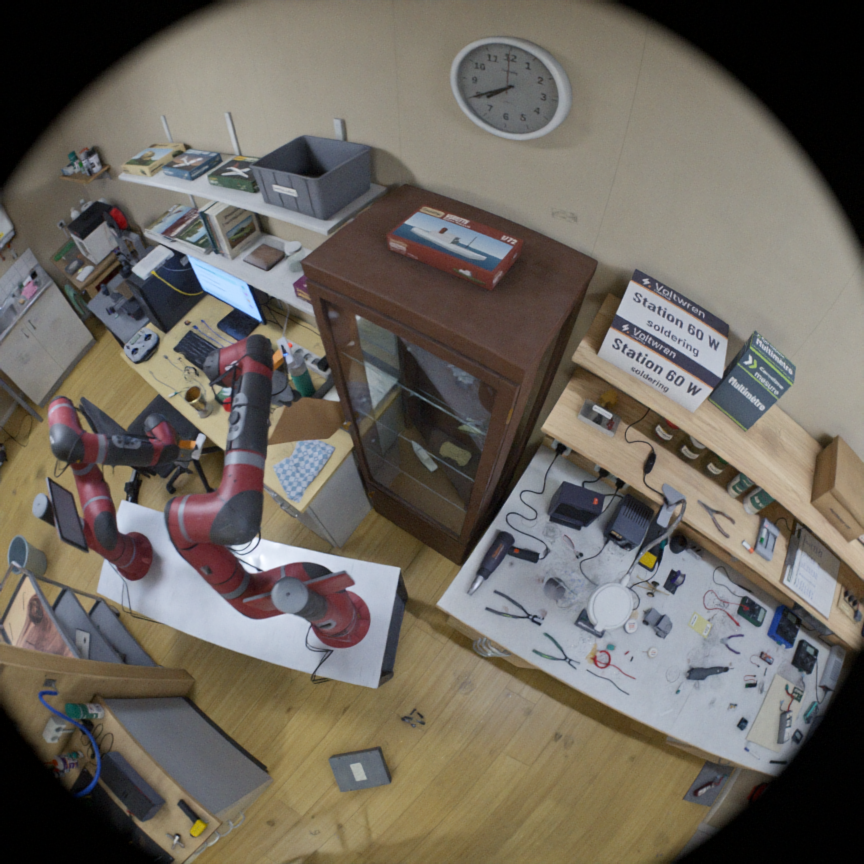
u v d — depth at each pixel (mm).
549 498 1534
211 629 1414
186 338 2012
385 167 1030
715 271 707
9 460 2603
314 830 1605
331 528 2047
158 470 2046
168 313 1994
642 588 1373
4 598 2073
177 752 1306
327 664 1371
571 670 1266
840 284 477
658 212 699
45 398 2809
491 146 810
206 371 1024
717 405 794
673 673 1222
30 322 2272
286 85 900
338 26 658
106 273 2365
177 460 1514
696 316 745
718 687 1168
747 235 587
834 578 863
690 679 1181
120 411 2756
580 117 628
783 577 896
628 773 1687
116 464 1128
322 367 1830
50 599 2119
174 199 1802
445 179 965
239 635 1409
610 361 844
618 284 917
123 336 2089
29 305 2196
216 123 1166
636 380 829
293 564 1172
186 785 1114
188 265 1932
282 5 622
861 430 623
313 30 688
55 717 963
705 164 539
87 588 2180
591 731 1836
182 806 979
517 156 797
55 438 929
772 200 486
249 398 915
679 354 711
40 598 1374
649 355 763
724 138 464
